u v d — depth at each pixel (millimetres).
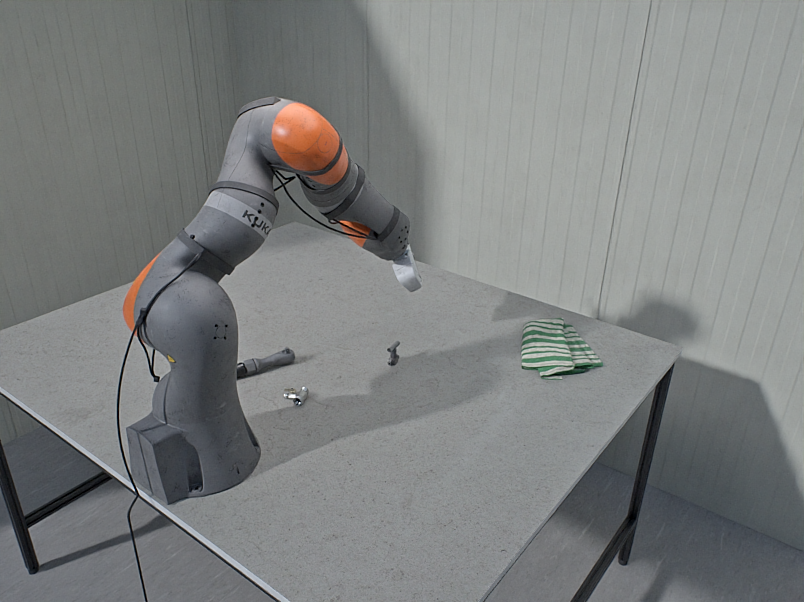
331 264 2439
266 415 1653
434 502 1405
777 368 2248
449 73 2576
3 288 2660
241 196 1323
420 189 2855
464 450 1551
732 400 2379
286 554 1279
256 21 3064
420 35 2592
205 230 1317
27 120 2553
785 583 2303
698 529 2504
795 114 1962
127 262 3065
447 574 1246
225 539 1309
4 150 2519
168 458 1363
